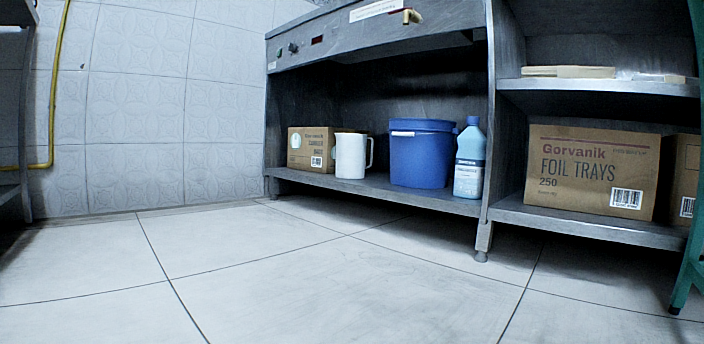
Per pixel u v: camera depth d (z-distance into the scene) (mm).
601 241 864
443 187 1039
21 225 636
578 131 648
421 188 1014
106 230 783
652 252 683
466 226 1136
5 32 514
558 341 377
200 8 1140
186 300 492
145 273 564
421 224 1160
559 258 748
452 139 1030
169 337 372
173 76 1111
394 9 864
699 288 253
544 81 608
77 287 427
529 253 810
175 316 432
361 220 1196
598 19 745
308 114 1661
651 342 292
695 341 235
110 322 362
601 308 445
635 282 516
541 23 919
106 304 407
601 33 835
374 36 929
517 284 612
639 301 429
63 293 389
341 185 1103
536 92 659
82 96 826
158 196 1122
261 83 1455
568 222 577
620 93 490
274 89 1472
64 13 679
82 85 819
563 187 685
